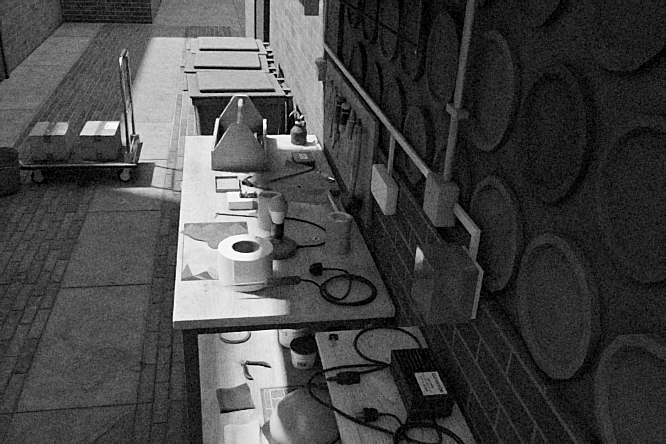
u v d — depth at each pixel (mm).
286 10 4167
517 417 1123
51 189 4350
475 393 1304
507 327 1162
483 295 1255
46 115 5740
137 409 2552
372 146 2004
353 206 2131
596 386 887
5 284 3296
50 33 8836
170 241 3783
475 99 1294
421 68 1598
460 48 1337
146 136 5379
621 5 829
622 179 840
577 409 971
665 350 748
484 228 1268
